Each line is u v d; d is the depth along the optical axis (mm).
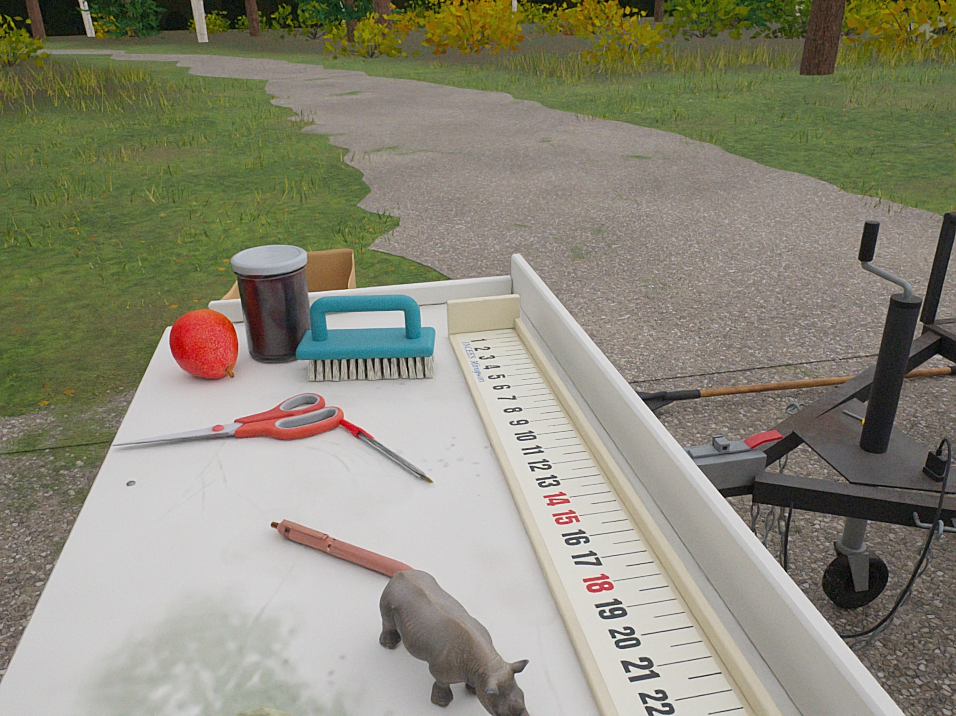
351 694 456
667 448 587
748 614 482
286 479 667
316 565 563
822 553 1912
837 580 1680
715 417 2546
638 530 578
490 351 882
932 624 1688
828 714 406
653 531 554
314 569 559
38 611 527
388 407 782
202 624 512
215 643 495
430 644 430
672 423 2512
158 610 525
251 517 619
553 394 782
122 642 499
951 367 2767
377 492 646
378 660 480
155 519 619
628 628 487
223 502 638
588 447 687
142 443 730
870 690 377
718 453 1484
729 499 2128
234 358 849
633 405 650
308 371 836
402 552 574
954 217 1988
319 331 834
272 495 646
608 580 528
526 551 571
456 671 420
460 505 626
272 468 684
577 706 444
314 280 2305
